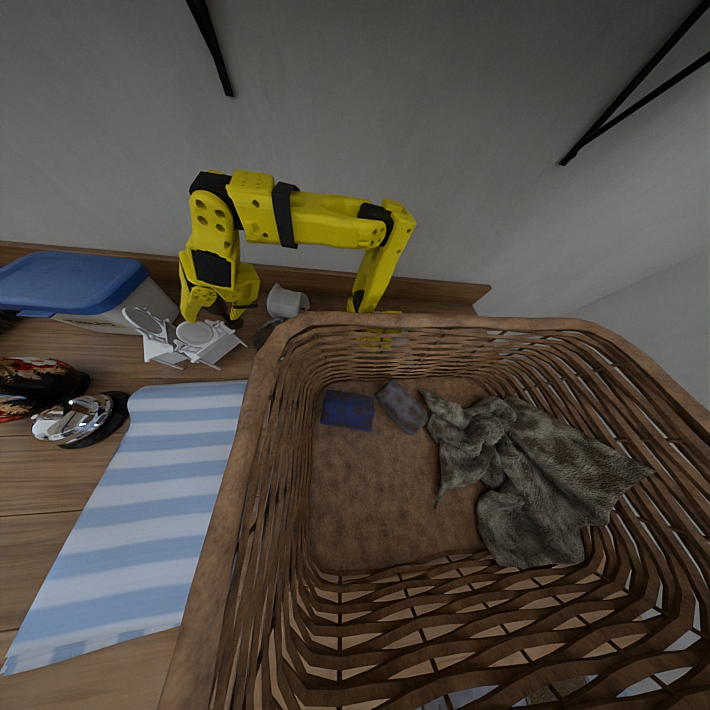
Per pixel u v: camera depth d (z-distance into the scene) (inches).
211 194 4.01
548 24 5.86
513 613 5.89
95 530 7.29
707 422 5.79
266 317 14.68
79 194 9.85
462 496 9.58
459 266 15.11
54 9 5.48
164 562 7.10
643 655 4.87
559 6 5.61
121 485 8.08
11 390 7.73
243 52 6.19
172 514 7.87
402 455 10.30
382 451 10.23
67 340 11.54
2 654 5.83
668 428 6.51
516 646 5.11
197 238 4.40
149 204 10.37
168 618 6.43
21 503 7.60
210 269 5.13
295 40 6.01
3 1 5.36
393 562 7.90
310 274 14.68
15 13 5.52
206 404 9.90
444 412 10.60
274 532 4.82
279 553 5.10
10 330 11.41
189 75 6.57
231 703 3.16
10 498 7.64
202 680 2.36
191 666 2.34
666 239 13.20
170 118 7.48
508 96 7.16
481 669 4.75
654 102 7.38
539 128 7.97
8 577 6.61
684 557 6.04
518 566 7.40
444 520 8.94
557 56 6.38
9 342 11.01
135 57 6.23
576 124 7.89
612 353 7.78
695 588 5.76
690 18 5.70
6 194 9.77
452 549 8.39
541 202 10.73
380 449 10.27
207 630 2.53
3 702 5.44
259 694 6.04
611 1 5.55
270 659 6.41
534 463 9.73
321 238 5.35
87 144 8.11
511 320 7.05
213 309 11.13
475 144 8.39
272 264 14.49
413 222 5.62
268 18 5.67
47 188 9.57
